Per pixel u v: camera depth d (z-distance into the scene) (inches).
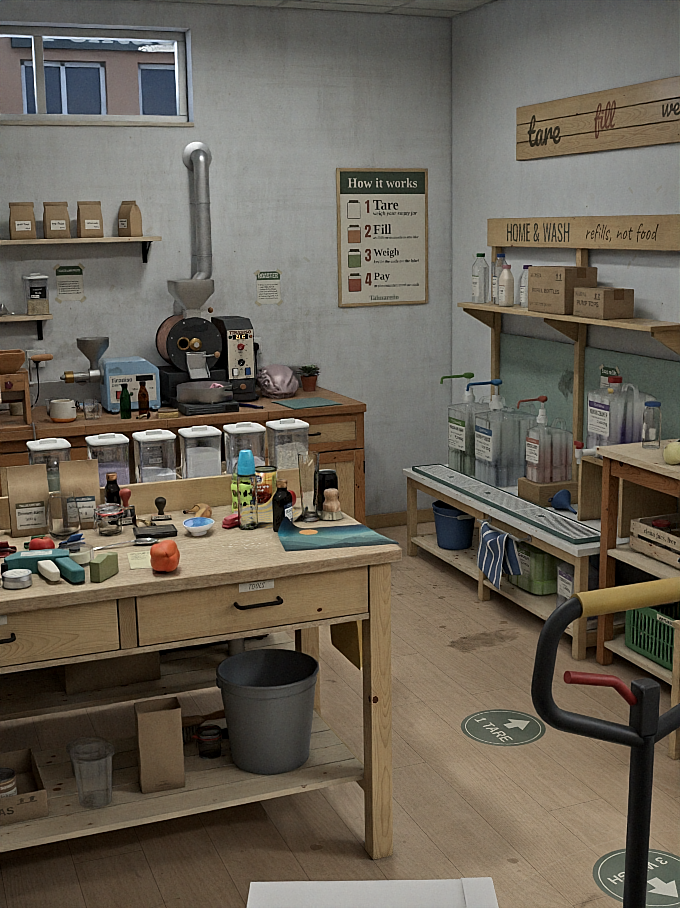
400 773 136.77
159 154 217.22
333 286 235.52
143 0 210.33
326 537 115.47
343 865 116.90
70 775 118.68
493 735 146.53
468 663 171.11
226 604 106.45
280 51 222.47
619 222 181.72
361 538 114.95
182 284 207.11
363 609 112.06
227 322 214.45
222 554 110.16
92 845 121.30
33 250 211.59
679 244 168.09
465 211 236.80
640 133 177.71
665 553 156.96
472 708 155.01
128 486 124.91
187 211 221.25
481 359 236.06
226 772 119.04
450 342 248.11
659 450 160.82
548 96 202.96
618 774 135.27
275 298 231.16
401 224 238.39
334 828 124.30
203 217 218.22
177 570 105.18
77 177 212.23
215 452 131.51
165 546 103.40
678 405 174.80
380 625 113.02
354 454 214.95
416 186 238.13
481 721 150.79
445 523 215.87
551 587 189.43
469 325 239.73
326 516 122.12
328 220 232.53
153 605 103.74
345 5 219.79
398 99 233.55
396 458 248.17
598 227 187.34
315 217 231.37
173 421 199.48
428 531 245.84
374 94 231.40
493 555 189.46
